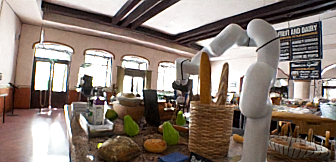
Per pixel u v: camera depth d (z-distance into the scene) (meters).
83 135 0.856
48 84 5.867
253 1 4.018
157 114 1.225
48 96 5.868
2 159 1.815
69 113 1.427
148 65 8.798
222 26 5.584
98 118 0.920
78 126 1.027
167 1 4.288
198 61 0.785
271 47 0.494
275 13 4.233
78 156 0.588
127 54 8.012
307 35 2.586
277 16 4.224
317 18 4.336
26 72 5.279
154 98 1.230
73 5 4.805
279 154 0.637
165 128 0.834
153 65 9.002
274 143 0.657
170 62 9.703
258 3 4.074
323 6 3.389
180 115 1.264
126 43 7.963
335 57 5.664
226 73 0.838
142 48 8.547
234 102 3.818
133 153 0.639
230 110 0.688
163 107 1.483
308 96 6.526
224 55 9.733
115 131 1.012
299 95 6.745
